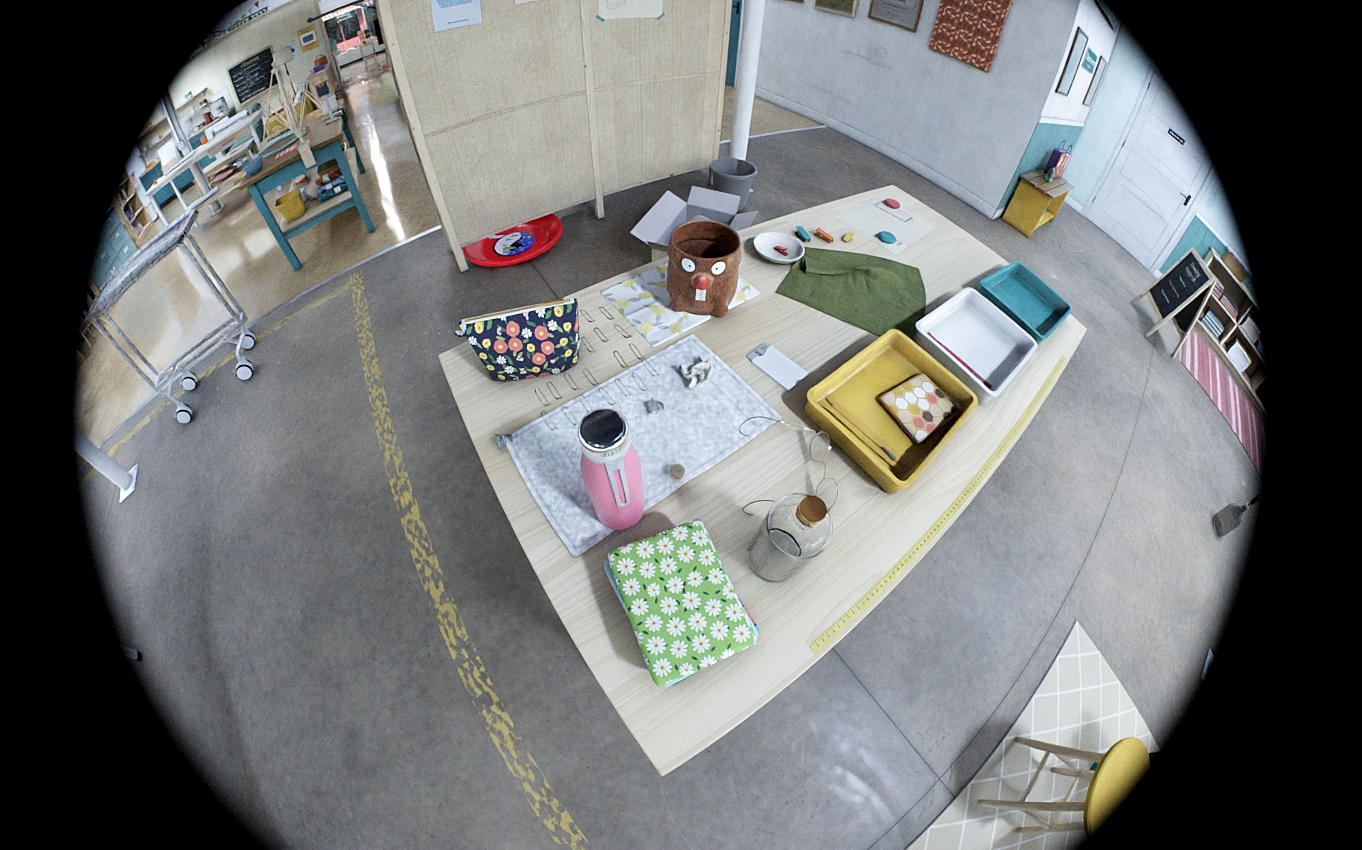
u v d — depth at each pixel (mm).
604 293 875
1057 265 2576
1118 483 1487
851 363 723
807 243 1010
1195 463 1535
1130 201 2768
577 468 643
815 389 687
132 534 1149
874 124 3308
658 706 462
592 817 894
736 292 886
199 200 2793
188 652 938
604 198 2635
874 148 3447
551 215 2389
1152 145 2199
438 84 1407
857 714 1063
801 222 1069
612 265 2206
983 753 936
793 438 686
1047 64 1750
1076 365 1935
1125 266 2831
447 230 1953
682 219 2336
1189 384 1939
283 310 2058
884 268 964
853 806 897
